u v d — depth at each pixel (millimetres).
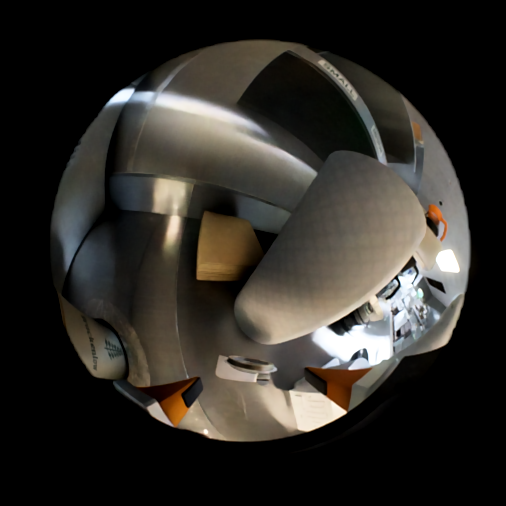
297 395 68
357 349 174
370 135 63
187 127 144
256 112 165
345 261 58
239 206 325
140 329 74
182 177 237
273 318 103
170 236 213
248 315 131
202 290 171
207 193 264
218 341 122
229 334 137
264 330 118
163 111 73
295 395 70
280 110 129
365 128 57
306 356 143
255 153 259
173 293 140
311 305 77
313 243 72
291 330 99
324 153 247
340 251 59
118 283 87
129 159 113
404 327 1331
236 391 71
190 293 156
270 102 107
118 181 114
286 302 90
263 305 110
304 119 131
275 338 119
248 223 309
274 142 245
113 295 70
